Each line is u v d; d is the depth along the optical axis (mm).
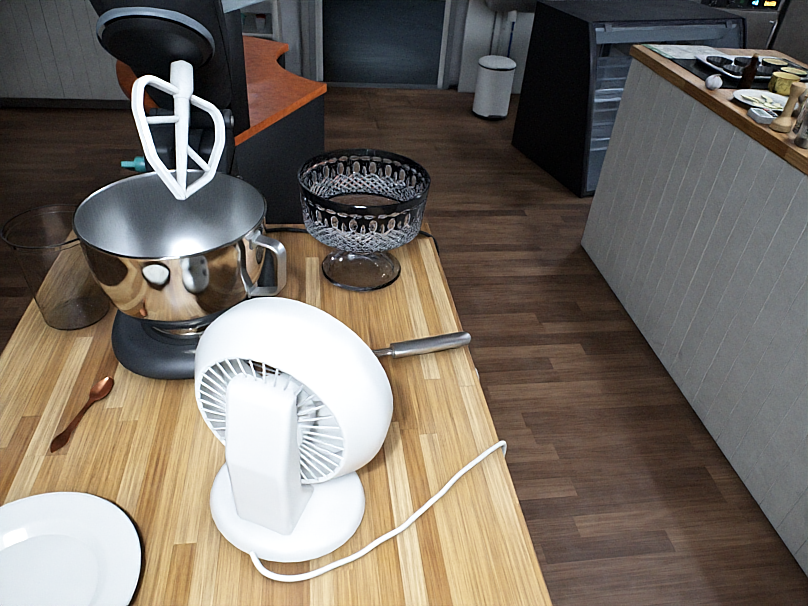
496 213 3162
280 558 604
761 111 1807
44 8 3484
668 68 2192
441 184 3386
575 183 3373
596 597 1561
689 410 2119
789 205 1672
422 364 860
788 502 1703
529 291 2623
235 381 533
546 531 1702
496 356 2273
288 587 594
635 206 2461
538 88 3536
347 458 554
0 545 599
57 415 743
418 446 743
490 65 4024
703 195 2034
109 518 621
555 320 2473
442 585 606
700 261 2059
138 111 656
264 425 530
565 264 2816
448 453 738
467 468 711
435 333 917
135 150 3459
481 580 613
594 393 2153
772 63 2287
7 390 769
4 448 699
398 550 633
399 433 758
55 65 3668
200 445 722
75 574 585
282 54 2662
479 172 3545
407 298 982
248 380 535
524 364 2249
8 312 2279
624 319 2511
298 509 608
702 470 1913
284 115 2042
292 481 570
